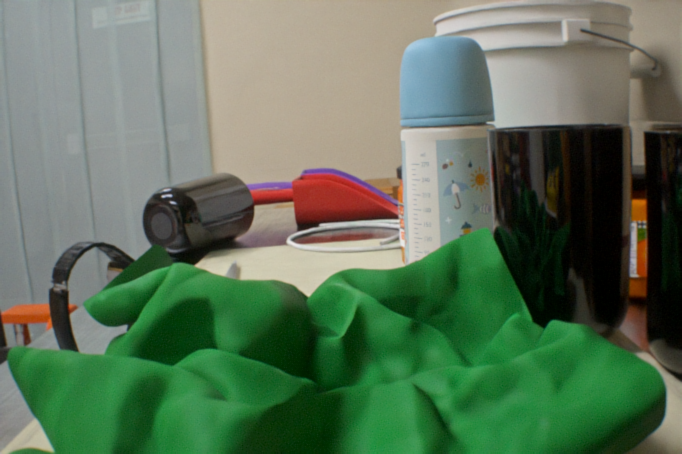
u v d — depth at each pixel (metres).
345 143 2.662
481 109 0.410
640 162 0.797
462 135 0.407
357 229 0.725
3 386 0.318
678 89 0.715
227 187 0.667
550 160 0.288
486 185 0.416
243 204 0.677
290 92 2.632
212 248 0.676
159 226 0.615
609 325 0.302
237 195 0.673
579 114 0.679
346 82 2.619
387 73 2.608
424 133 0.413
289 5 2.570
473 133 0.408
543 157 0.289
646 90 0.809
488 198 0.418
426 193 0.419
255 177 2.696
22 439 0.255
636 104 0.848
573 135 0.282
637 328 0.339
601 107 0.684
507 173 0.304
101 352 0.369
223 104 2.647
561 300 0.298
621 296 0.304
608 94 0.686
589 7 0.655
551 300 0.300
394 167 2.674
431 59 0.404
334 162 2.677
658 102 0.776
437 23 0.770
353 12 2.569
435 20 0.764
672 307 0.256
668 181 0.249
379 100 2.628
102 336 0.400
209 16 2.585
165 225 0.612
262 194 0.792
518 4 0.658
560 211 0.290
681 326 0.253
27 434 0.260
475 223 0.416
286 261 0.582
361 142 2.660
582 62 0.667
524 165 0.295
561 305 0.299
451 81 0.402
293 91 2.631
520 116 0.692
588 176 0.285
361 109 2.637
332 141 2.662
